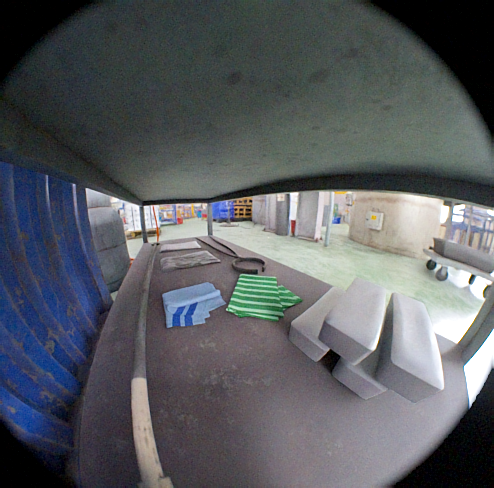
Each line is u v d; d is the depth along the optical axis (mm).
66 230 160
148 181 356
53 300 97
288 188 405
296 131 126
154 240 1750
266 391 113
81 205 188
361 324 109
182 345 181
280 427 69
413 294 364
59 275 127
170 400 97
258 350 176
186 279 402
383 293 149
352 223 1836
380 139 81
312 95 63
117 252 523
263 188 509
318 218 1583
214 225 3561
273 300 288
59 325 95
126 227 2166
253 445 55
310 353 146
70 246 171
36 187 75
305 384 113
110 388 87
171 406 90
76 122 54
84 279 204
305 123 106
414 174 103
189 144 171
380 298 141
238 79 59
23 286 55
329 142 132
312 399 92
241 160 250
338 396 84
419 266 657
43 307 78
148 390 103
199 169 304
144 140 135
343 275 696
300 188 365
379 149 99
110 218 474
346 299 158
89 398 62
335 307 145
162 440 52
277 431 66
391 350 64
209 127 130
